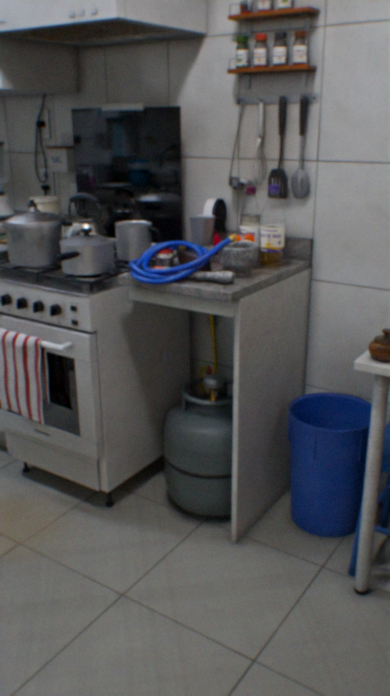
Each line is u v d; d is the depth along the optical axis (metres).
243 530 2.170
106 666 1.661
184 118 2.349
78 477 2.324
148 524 2.244
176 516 2.288
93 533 2.198
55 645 1.729
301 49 1.984
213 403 2.136
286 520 2.261
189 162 2.392
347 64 1.972
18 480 2.526
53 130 2.724
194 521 2.259
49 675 1.635
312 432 2.037
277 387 2.184
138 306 2.219
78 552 2.102
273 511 2.314
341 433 2.004
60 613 1.841
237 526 2.123
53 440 2.294
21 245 2.193
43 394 2.202
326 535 2.164
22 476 2.555
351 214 2.102
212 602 1.879
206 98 2.276
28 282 2.164
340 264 2.174
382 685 1.600
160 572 2.005
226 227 2.384
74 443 2.232
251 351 1.969
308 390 2.390
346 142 2.043
